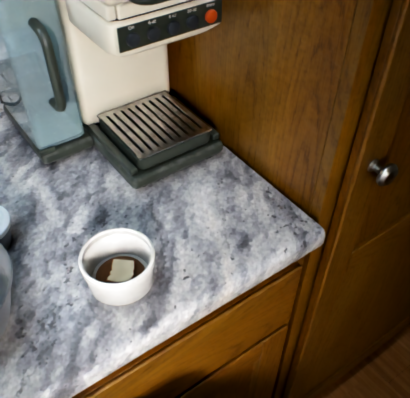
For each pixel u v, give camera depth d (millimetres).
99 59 729
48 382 522
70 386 528
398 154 693
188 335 635
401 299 1230
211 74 774
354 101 567
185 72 839
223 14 683
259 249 655
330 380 1277
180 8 589
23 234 673
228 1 662
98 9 552
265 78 666
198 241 665
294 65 608
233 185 745
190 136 739
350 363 1302
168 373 663
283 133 685
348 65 538
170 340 631
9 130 843
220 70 748
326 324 957
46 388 518
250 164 791
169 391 701
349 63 535
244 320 707
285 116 665
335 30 532
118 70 760
